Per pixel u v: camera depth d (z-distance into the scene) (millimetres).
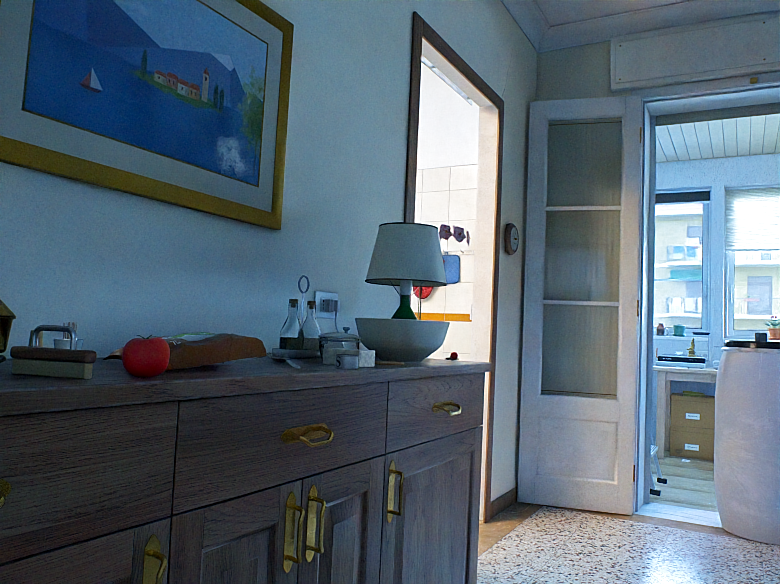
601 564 2609
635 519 3298
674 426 5231
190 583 888
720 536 3051
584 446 3452
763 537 2961
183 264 1450
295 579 1098
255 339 1088
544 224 3617
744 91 3358
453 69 2916
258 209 1638
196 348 1005
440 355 4051
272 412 1044
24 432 680
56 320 1180
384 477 1371
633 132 3505
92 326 1246
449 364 1657
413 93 2421
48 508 704
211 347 1025
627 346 3425
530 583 2376
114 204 1289
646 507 3548
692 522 3278
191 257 1471
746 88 3342
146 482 822
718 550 2838
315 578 1150
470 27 2951
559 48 3833
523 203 3664
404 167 2386
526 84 3709
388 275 1836
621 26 3641
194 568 895
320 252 1919
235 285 1600
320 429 1155
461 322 3999
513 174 3504
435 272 1862
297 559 1055
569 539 2924
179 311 1441
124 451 793
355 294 2092
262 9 1638
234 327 1597
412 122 2415
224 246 1565
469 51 2941
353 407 1260
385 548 1375
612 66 3623
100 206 1260
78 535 736
